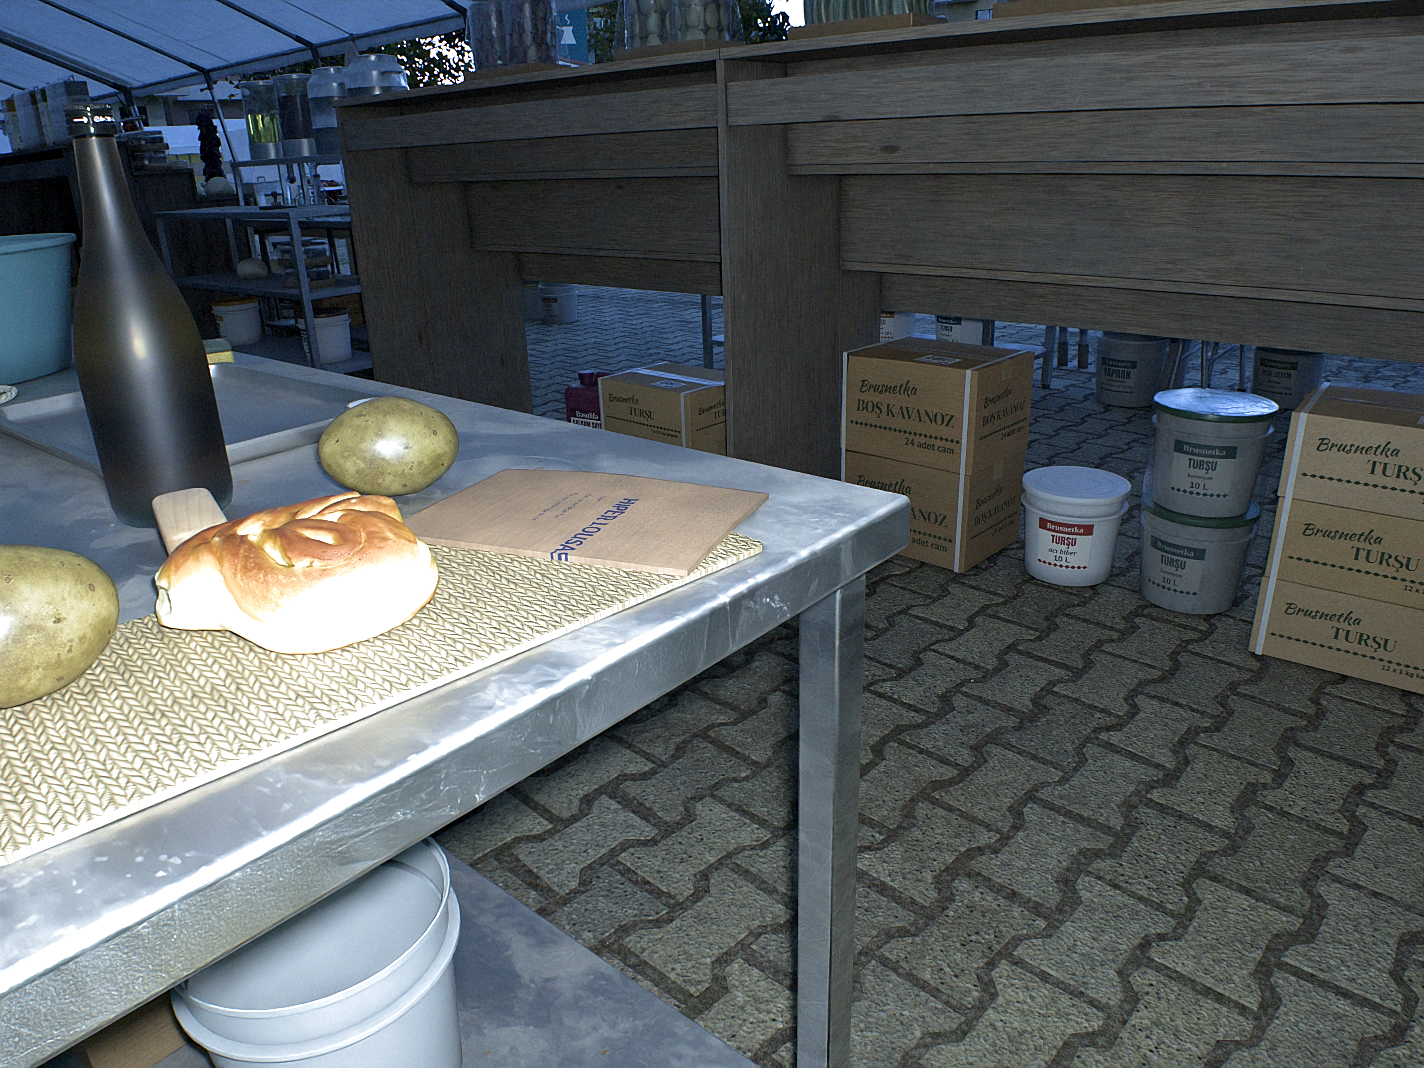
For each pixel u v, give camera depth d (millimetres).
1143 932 1331
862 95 1917
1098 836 1524
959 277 2614
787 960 1313
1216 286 2012
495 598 525
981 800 1622
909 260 2460
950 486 2428
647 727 1867
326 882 371
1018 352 2468
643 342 5642
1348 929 1311
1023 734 1798
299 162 4950
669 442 3004
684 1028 1001
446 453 696
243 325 5248
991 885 1435
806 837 761
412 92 2825
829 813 736
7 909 315
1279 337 2149
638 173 2657
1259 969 1259
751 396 2426
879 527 643
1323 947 1284
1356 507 1836
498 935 1132
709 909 1410
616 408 3126
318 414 935
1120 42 1782
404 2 6278
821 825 746
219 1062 805
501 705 431
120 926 312
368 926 1011
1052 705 1886
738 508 635
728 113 2137
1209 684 1934
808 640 697
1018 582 2422
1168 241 2047
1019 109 1726
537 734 442
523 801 1668
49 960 297
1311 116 1620
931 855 1500
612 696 475
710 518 615
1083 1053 1153
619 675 476
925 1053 1167
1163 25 1638
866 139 2184
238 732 407
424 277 3476
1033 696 1924
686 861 1508
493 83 2588
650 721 1887
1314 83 1424
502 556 579
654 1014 1019
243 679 450
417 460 677
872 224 2498
